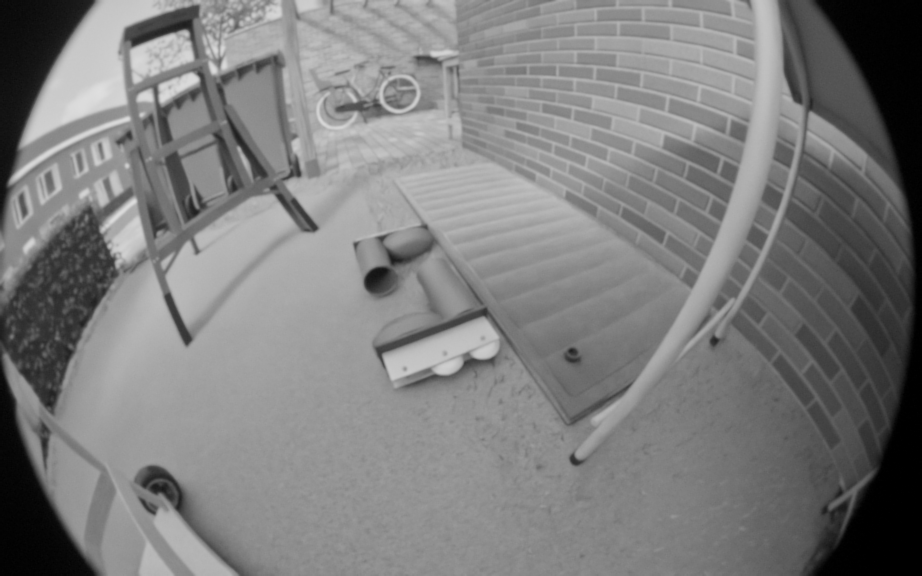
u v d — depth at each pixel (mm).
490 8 1085
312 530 323
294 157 1716
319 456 437
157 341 636
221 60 4531
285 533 308
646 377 235
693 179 617
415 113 4725
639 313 640
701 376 498
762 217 431
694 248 692
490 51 1283
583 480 387
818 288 283
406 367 526
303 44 3441
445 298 626
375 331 681
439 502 381
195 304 787
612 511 331
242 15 3907
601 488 369
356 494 387
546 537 319
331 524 338
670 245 779
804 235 310
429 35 4216
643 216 860
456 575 281
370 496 386
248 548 263
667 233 781
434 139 2435
